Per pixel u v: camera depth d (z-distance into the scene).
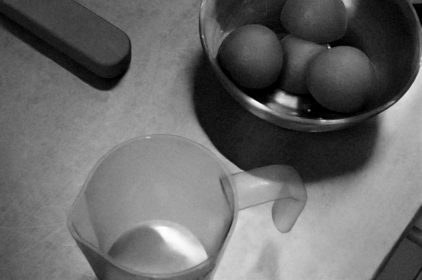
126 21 0.573
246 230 0.496
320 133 0.537
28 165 0.508
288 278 0.482
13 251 0.478
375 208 0.511
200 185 0.510
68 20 0.542
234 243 0.491
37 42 0.558
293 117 0.482
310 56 0.534
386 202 0.514
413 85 0.563
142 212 0.497
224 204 0.504
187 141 0.526
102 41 0.535
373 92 0.538
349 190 0.516
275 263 0.486
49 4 0.548
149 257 0.482
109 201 0.499
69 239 0.484
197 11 0.583
